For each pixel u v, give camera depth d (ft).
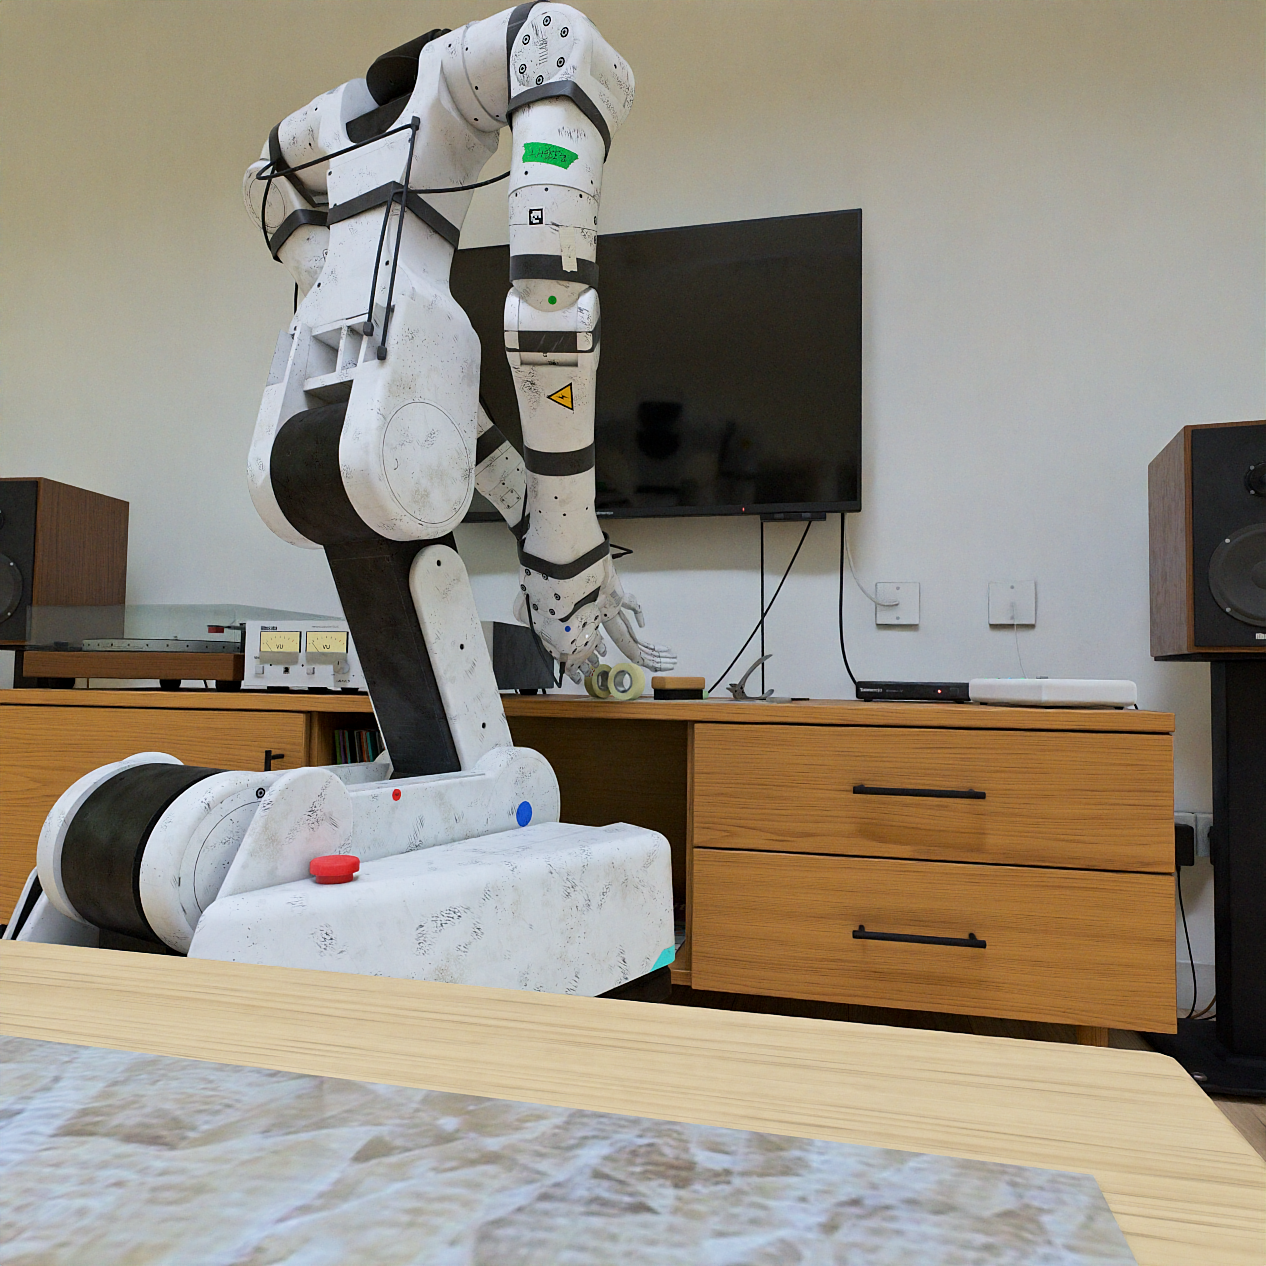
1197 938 5.022
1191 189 5.217
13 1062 0.649
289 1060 0.666
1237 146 5.173
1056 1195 0.499
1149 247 5.253
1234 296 5.138
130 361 6.848
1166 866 3.553
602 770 5.537
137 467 6.786
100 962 0.883
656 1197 0.491
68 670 4.991
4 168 7.217
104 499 6.063
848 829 3.835
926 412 5.495
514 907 2.687
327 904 2.336
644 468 5.548
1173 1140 0.567
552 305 2.961
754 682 5.652
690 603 5.770
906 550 5.482
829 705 3.944
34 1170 0.509
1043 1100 0.619
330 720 4.614
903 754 3.799
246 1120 0.569
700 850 3.975
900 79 5.629
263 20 6.726
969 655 5.369
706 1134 0.560
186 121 6.839
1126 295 5.269
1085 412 5.289
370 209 3.188
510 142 6.217
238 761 4.526
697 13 5.954
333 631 4.635
